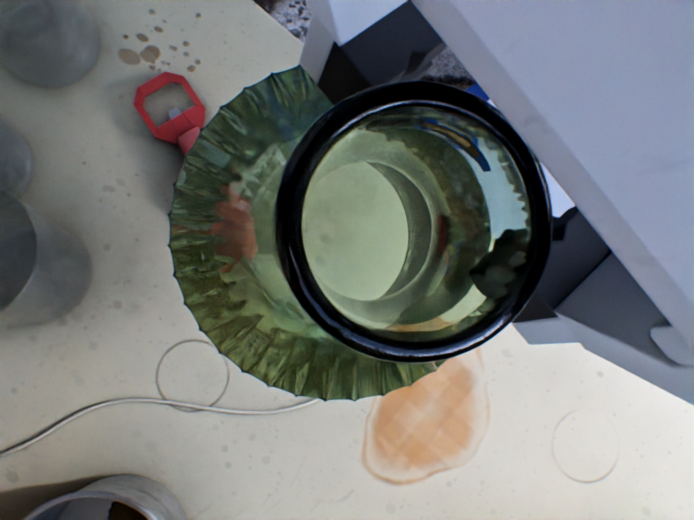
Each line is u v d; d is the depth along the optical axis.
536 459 0.448
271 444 0.427
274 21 0.467
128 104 0.446
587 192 0.051
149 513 0.342
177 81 0.444
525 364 0.456
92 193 0.435
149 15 0.456
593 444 0.454
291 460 0.427
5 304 0.419
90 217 0.432
